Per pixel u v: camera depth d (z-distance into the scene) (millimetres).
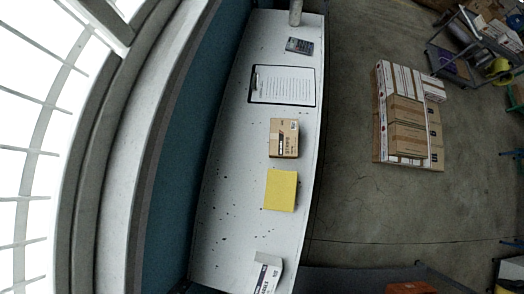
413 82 1415
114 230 283
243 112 704
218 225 604
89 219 269
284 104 698
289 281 535
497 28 781
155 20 372
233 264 564
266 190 549
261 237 585
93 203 283
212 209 620
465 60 1572
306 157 644
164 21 407
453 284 745
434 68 1559
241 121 695
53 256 181
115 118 332
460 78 1517
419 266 1100
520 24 1364
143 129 333
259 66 749
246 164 653
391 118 1269
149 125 334
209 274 556
